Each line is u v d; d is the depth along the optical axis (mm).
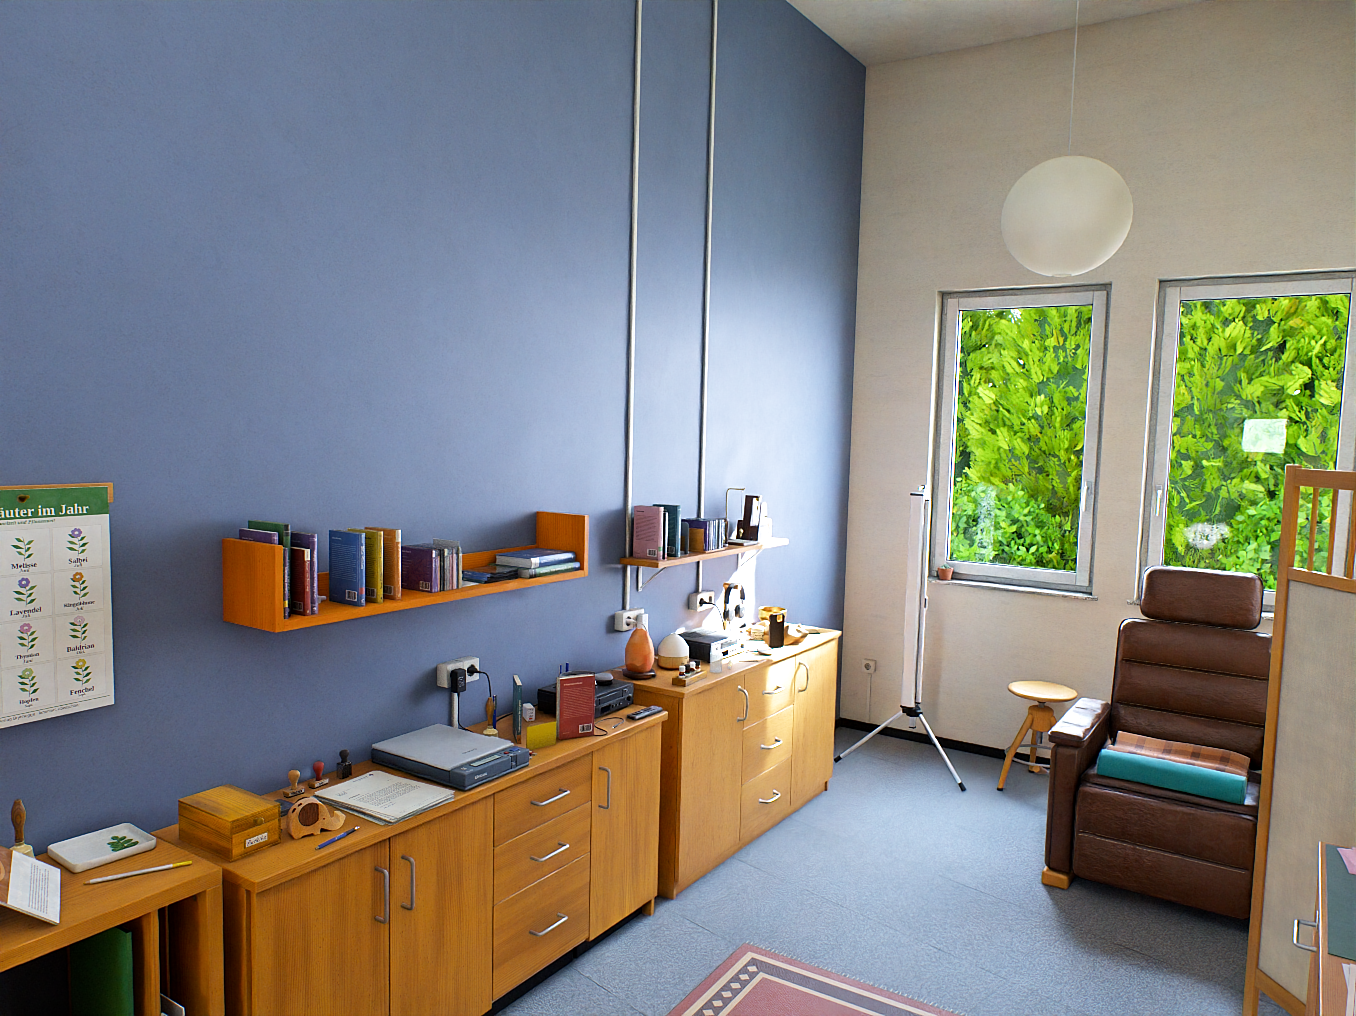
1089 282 4952
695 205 4141
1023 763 4792
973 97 5192
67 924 1832
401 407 2892
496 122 3135
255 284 2472
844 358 5537
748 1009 2955
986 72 5147
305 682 2679
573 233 3491
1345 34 4299
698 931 3417
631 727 3256
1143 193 4775
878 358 5571
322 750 2742
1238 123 4540
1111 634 4979
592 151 3547
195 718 2418
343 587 2611
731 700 3865
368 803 2509
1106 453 4940
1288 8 4407
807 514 5274
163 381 2293
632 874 3358
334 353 2684
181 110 2284
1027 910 3628
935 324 5390
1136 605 4875
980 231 5215
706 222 4223
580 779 3074
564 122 3409
